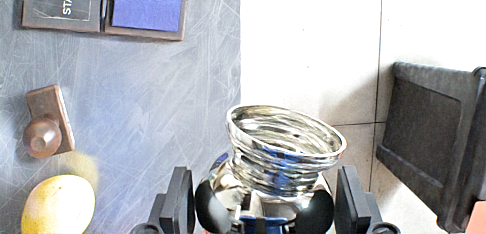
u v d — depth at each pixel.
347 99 1.445
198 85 0.445
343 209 0.189
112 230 0.463
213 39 0.437
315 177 0.195
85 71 0.418
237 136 0.188
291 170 0.183
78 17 0.397
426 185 1.220
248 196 0.188
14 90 0.407
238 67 0.450
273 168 0.187
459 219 1.080
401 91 1.416
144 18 0.406
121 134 0.441
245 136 0.184
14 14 0.390
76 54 0.412
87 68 0.418
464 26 1.478
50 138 0.353
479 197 1.030
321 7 1.349
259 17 1.316
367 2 1.377
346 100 1.445
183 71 0.439
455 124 1.142
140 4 0.402
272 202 0.187
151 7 0.405
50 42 0.404
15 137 0.418
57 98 0.402
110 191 0.452
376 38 1.414
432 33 1.455
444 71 1.180
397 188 1.578
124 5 0.399
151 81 0.434
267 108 0.225
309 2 1.337
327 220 0.199
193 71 0.441
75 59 0.413
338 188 0.203
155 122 0.445
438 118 1.217
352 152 1.497
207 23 0.432
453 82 1.138
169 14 0.410
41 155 0.355
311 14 1.348
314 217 0.192
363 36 1.403
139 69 0.429
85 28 0.401
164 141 0.452
